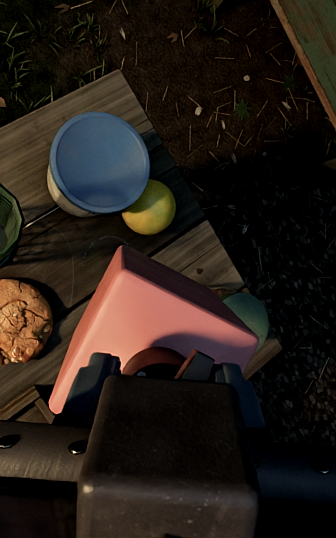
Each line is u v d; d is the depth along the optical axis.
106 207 0.509
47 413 0.554
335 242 1.684
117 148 0.518
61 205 0.572
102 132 0.512
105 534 0.079
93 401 0.143
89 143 0.506
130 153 0.523
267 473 0.111
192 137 1.484
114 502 0.076
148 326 0.209
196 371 0.163
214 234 0.671
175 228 0.648
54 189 0.541
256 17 1.588
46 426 0.121
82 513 0.078
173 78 1.465
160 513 0.077
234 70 1.549
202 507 0.076
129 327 0.209
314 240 1.650
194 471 0.080
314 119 1.667
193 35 1.497
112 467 0.079
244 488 0.077
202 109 1.500
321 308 1.652
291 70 1.635
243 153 1.552
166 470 0.080
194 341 0.213
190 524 0.078
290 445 0.121
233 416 0.096
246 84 1.565
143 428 0.090
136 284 0.210
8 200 0.415
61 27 1.339
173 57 1.468
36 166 0.581
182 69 1.478
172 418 0.093
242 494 0.077
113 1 1.400
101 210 0.507
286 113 1.623
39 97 1.310
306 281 1.632
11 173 0.570
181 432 0.089
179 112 1.470
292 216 1.618
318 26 0.855
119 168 0.518
